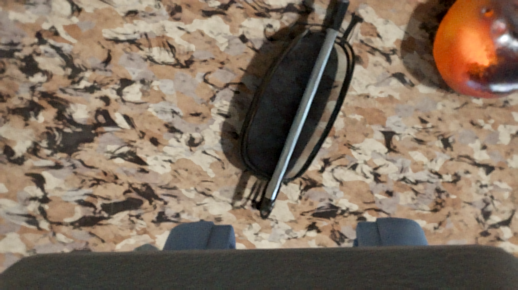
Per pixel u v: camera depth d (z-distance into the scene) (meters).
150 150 0.313
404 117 0.341
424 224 0.356
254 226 0.333
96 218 0.313
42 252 0.310
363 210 0.346
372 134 0.339
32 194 0.304
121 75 0.303
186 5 0.304
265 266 0.054
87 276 0.054
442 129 0.348
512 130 0.358
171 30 0.305
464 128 0.351
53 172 0.304
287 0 0.315
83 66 0.299
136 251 0.059
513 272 0.053
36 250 0.309
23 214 0.305
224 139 0.321
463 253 0.055
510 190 0.365
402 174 0.347
